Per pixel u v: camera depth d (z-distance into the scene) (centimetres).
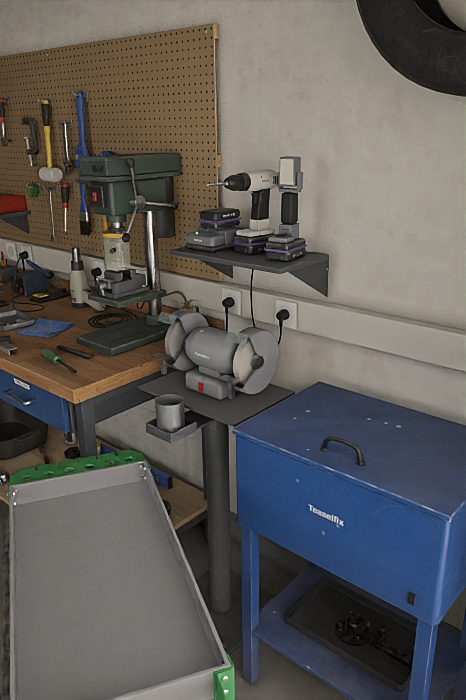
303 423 159.0
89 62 224.8
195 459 251.4
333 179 173.4
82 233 249.0
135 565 130.1
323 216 178.9
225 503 197.0
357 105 162.5
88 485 156.5
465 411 165.8
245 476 159.0
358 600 187.6
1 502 277.2
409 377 174.4
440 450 145.1
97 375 184.2
